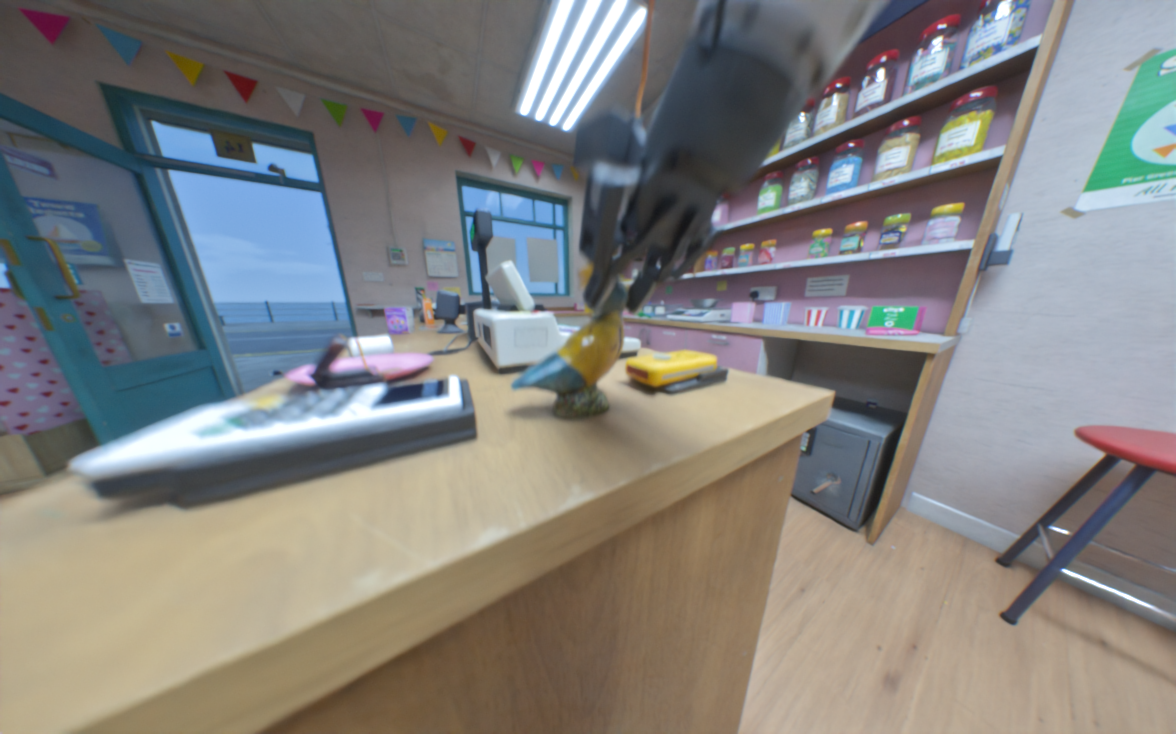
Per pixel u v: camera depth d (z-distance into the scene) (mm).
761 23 108
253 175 1880
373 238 2277
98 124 1556
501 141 2609
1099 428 697
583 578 173
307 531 121
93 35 1495
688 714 323
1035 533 843
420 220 2415
